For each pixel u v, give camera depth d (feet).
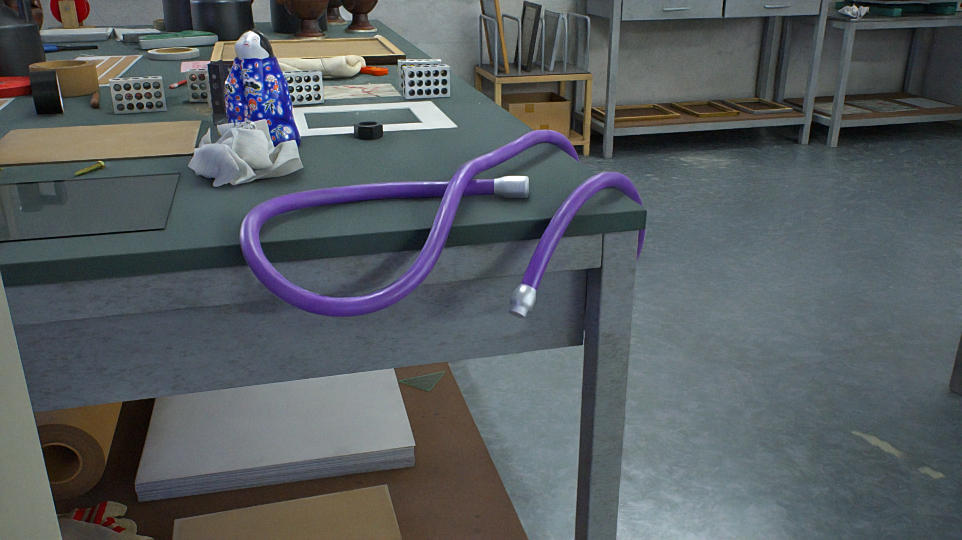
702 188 12.863
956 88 16.793
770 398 7.126
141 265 2.468
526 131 3.911
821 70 16.916
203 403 5.717
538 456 6.346
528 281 2.597
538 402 7.068
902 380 7.409
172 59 6.002
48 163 3.373
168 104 4.515
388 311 2.883
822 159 14.450
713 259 10.110
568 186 3.077
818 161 14.328
